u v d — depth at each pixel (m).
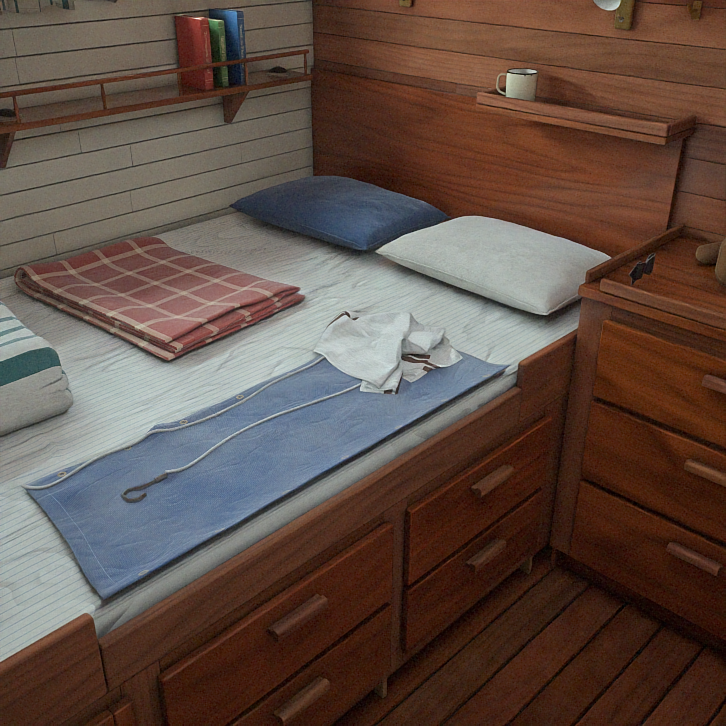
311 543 1.598
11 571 1.403
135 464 1.641
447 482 1.879
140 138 2.662
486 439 1.948
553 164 2.499
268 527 1.538
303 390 1.891
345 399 1.863
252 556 1.488
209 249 2.686
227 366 2.008
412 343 1.978
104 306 2.170
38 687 1.240
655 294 1.891
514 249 2.311
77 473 1.613
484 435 1.935
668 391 1.946
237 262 2.582
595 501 2.202
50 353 1.766
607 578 2.360
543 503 2.296
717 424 1.890
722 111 2.143
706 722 2.004
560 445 2.253
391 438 1.749
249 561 1.486
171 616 1.390
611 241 2.453
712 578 2.037
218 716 1.541
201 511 1.524
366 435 1.739
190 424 1.755
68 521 1.494
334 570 1.653
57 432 1.756
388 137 2.905
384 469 1.708
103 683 1.331
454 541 1.964
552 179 2.518
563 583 2.398
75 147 2.520
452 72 2.661
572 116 2.255
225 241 2.747
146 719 1.436
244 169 2.992
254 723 1.629
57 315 2.236
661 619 2.278
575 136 2.420
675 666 2.145
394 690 2.074
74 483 1.581
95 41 2.460
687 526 2.060
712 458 1.927
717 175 2.204
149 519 1.504
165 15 2.589
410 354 2.009
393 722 1.994
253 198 2.813
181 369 1.994
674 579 2.114
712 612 2.070
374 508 1.712
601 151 2.381
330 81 3.004
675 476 2.010
